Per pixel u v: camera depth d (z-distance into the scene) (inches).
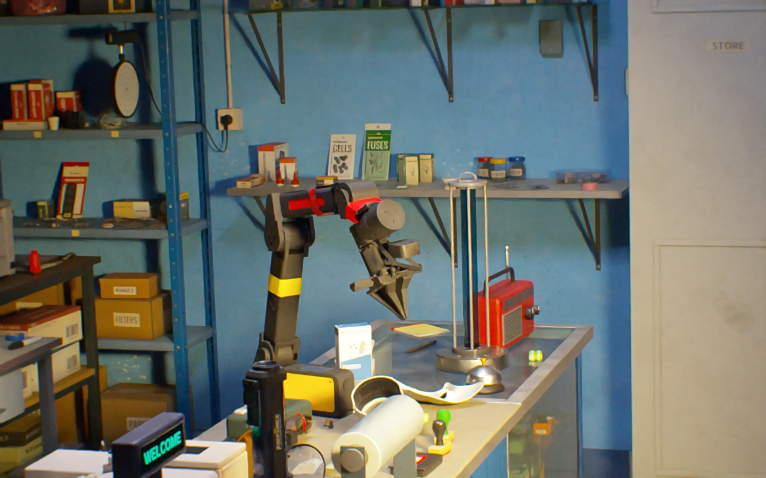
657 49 204.87
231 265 251.19
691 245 207.24
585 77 232.23
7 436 235.22
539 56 233.54
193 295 253.66
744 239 205.53
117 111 234.17
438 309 243.31
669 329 209.81
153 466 95.21
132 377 258.63
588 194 220.57
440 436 127.27
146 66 250.00
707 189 205.83
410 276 131.45
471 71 236.53
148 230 240.26
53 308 236.08
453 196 225.67
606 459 239.85
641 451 213.22
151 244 254.27
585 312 237.38
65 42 253.02
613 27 230.11
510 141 236.54
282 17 242.98
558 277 237.67
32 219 248.64
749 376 207.96
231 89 246.15
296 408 132.75
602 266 235.68
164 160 237.79
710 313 208.08
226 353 253.64
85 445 249.96
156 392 250.08
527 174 236.60
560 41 230.98
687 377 210.12
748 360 207.69
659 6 204.01
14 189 259.22
